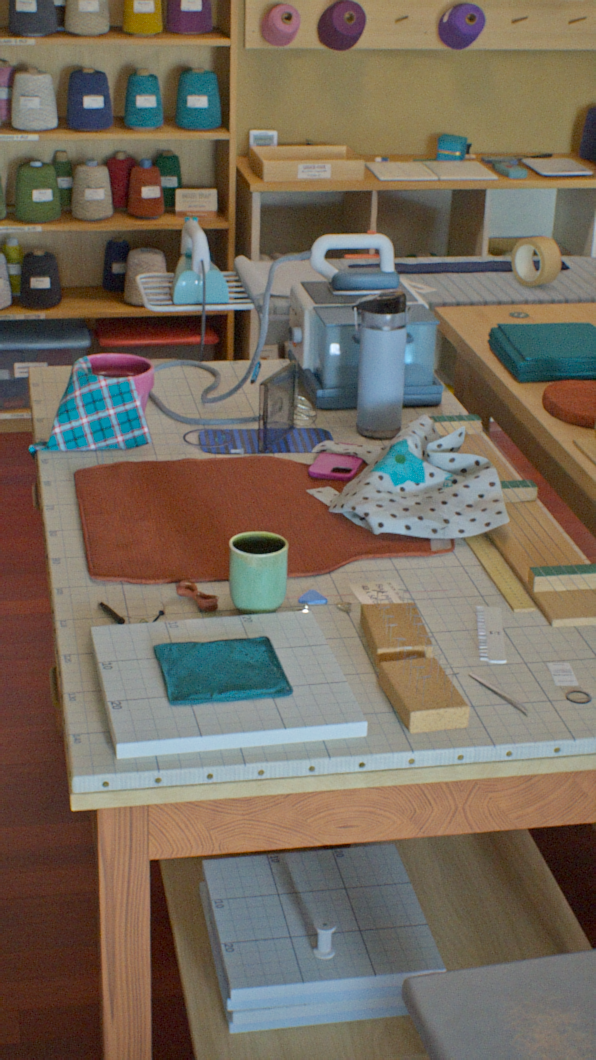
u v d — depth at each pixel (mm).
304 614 2186
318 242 3065
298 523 2501
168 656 2060
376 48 5106
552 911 2487
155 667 2040
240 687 1990
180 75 4826
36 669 3711
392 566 2381
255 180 4849
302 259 3073
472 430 2864
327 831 1965
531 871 2580
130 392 2745
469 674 2082
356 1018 2247
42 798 3229
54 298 4981
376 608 2186
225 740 1899
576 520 4586
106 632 2123
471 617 2236
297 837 1961
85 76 4729
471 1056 1737
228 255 4986
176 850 1937
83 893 2950
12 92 4865
